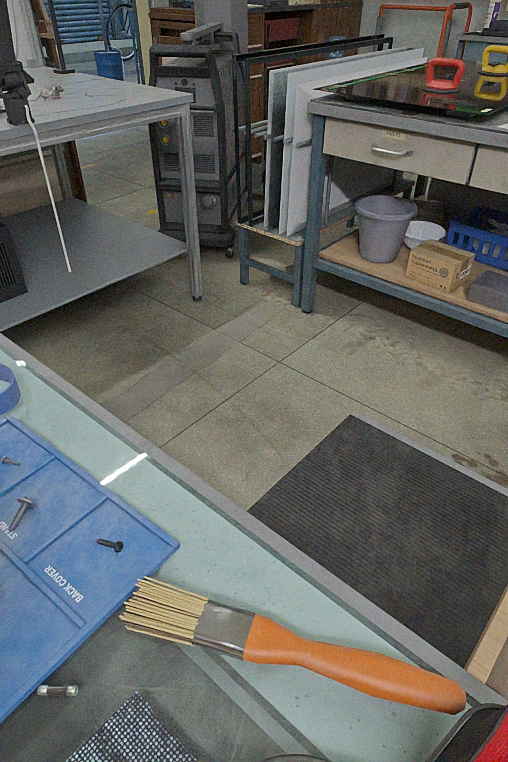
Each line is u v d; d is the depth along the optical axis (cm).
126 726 25.6
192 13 288.3
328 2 349.4
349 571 119.7
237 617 29.0
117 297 219.7
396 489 138.6
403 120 144.9
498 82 169.2
